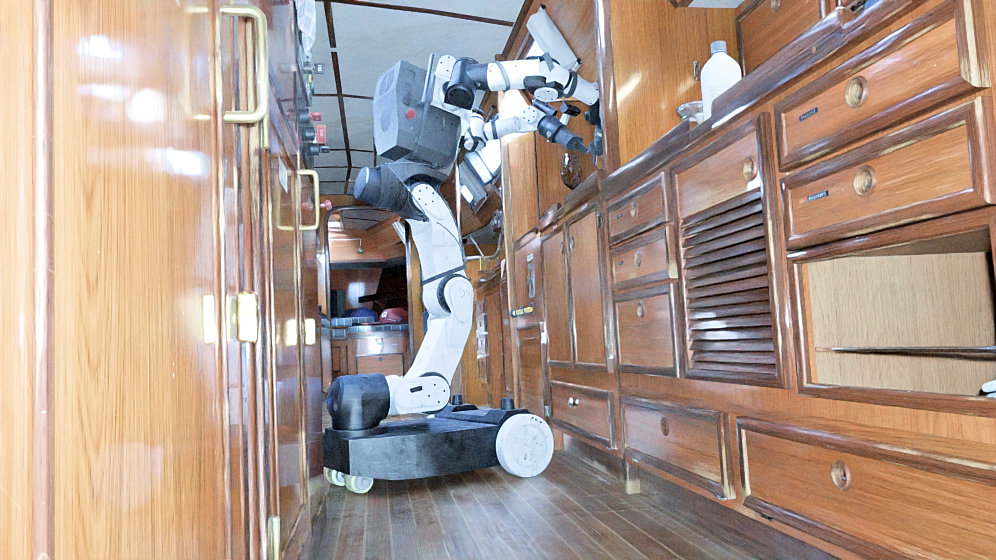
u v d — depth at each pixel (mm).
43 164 311
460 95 2450
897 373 1247
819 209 1132
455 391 5113
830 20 1077
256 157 938
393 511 2024
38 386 302
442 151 2572
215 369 650
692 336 1603
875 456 1015
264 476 905
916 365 1254
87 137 374
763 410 1344
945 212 878
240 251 785
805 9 1904
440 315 2647
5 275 286
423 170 2566
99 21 398
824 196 1115
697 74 2236
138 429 436
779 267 1258
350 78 4202
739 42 2229
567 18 2916
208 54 672
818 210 1134
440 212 2560
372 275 10285
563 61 3017
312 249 1896
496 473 2520
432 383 2466
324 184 6890
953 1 853
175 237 534
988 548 842
